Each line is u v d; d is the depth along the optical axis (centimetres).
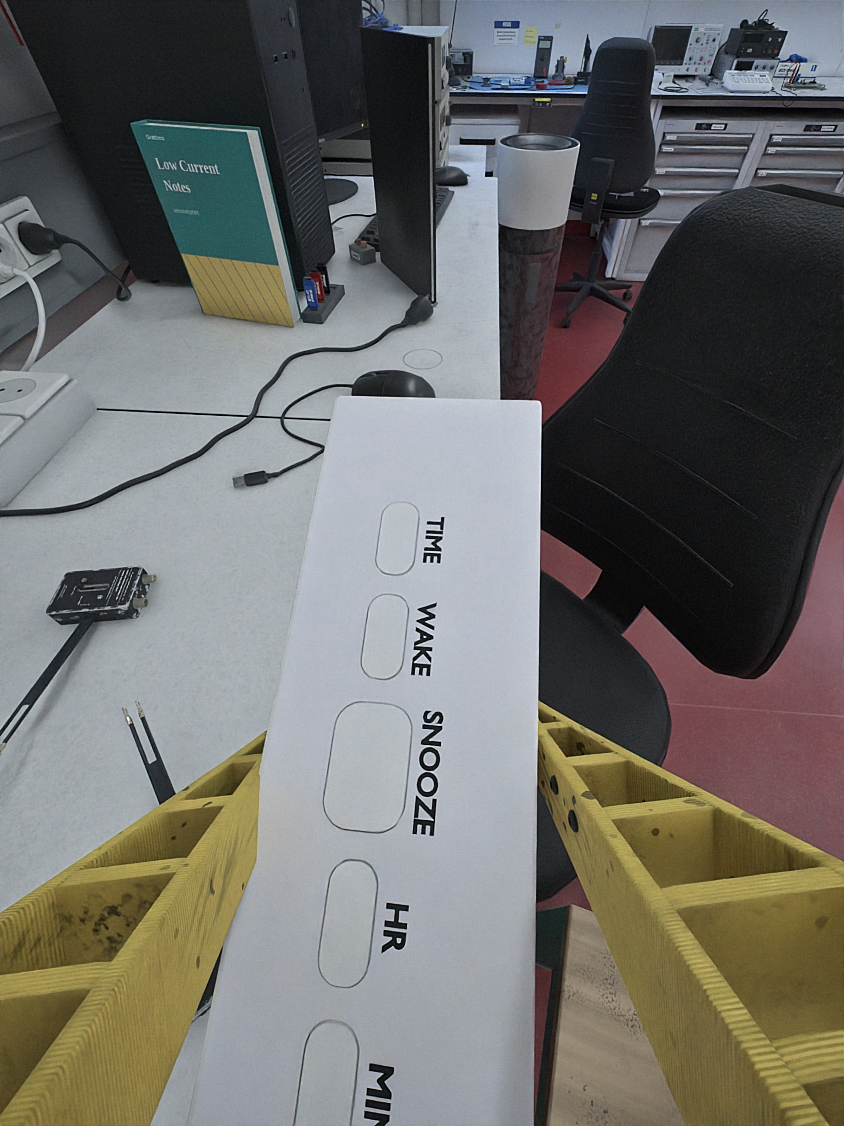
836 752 119.2
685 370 49.7
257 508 49.3
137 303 80.9
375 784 7.0
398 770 7.1
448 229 106.1
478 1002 6.1
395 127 70.0
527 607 7.9
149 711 35.5
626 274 305.9
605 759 6.8
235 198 63.0
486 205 117.7
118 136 68.9
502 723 7.3
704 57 267.2
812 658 135.9
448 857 6.7
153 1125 22.7
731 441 48.3
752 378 45.1
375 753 7.2
